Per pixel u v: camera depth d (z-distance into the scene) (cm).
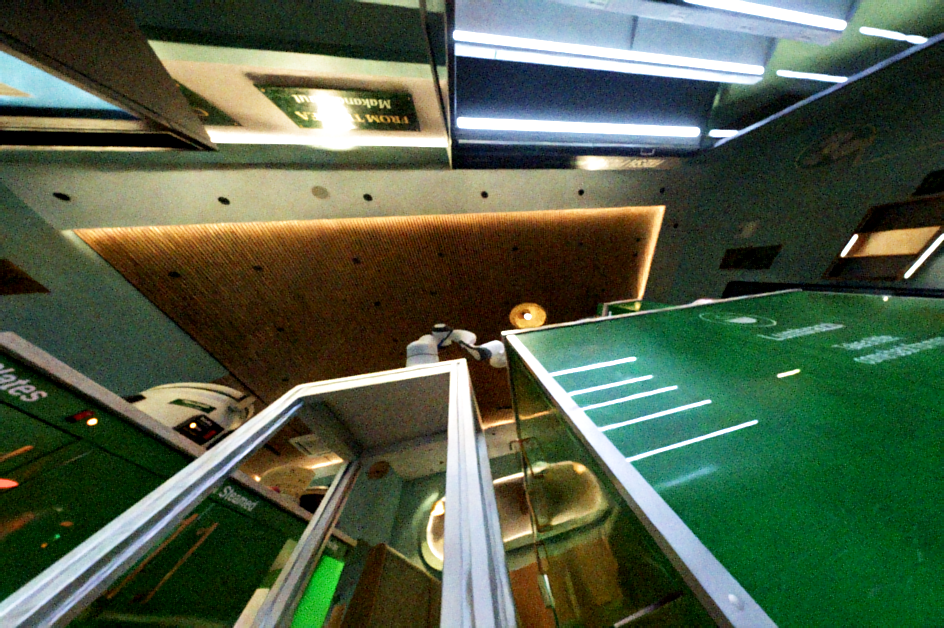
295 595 32.7
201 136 97.6
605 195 289.2
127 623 43.7
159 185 193.1
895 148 180.9
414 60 113.6
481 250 295.2
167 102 87.3
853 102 188.2
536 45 81.4
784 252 255.0
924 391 27.0
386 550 125.3
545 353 48.1
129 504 47.3
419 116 158.3
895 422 23.0
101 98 71.3
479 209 262.4
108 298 211.0
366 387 43.8
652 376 35.5
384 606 111.5
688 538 15.2
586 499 29.7
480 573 15.3
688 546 14.8
